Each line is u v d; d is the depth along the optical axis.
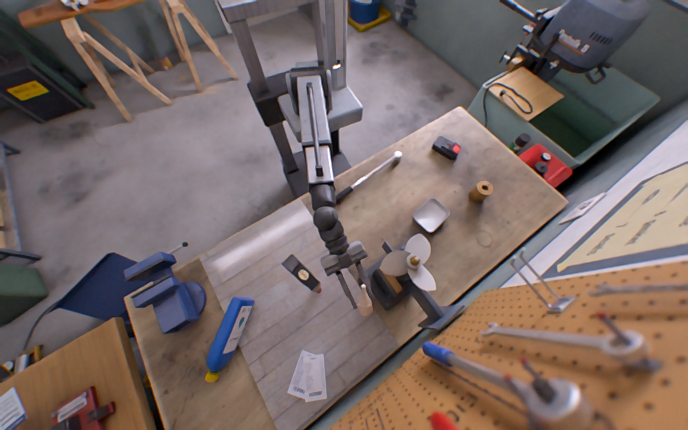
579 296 0.342
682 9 1.311
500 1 1.603
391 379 0.536
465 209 0.952
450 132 1.109
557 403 0.185
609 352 0.204
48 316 1.545
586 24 1.171
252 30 2.797
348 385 0.704
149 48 2.460
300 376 0.708
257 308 0.779
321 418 0.696
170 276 0.694
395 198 0.961
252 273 0.823
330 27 0.892
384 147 2.179
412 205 0.951
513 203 0.970
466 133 1.110
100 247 1.733
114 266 1.422
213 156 2.079
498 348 0.362
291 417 0.670
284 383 0.701
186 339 0.740
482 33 2.213
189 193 1.929
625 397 0.186
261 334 0.750
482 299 0.606
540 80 1.475
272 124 1.234
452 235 0.906
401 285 0.757
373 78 2.539
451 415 0.299
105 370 0.702
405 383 0.470
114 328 0.745
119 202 1.878
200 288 0.786
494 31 2.123
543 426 0.186
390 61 2.658
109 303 1.428
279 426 0.661
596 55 1.217
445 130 1.113
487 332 0.385
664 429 0.154
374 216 0.927
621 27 1.108
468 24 2.273
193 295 0.770
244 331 0.751
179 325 0.723
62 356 0.712
